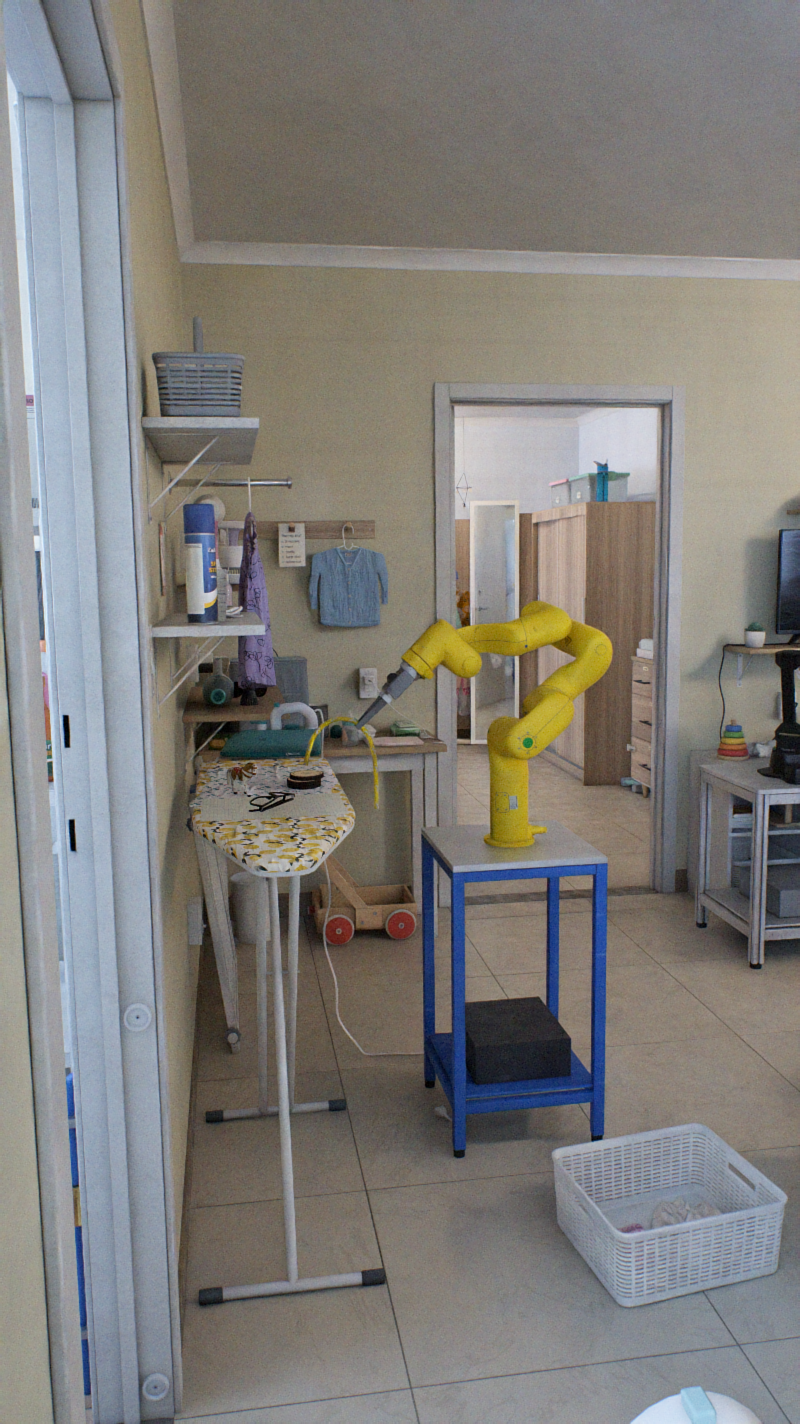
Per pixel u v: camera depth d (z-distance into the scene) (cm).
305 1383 184.6
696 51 252.3
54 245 151.2
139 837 163.9
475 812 616.6
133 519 158.5
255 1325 199.0
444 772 436.1
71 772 161.1
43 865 68.2
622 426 780.2
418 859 431.4
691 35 244.6
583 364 424.3
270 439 409.3
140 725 161.8
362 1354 191.3
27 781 65.6
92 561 156.4
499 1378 185.1
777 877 393.5
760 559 446.5
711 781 398.3
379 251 402.0
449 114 285.2
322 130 294.4
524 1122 270.6
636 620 677.6
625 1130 266.0
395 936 404.0
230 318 401.3
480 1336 195.3
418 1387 183.5
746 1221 206.5
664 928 414.2
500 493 869.9
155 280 240.9
